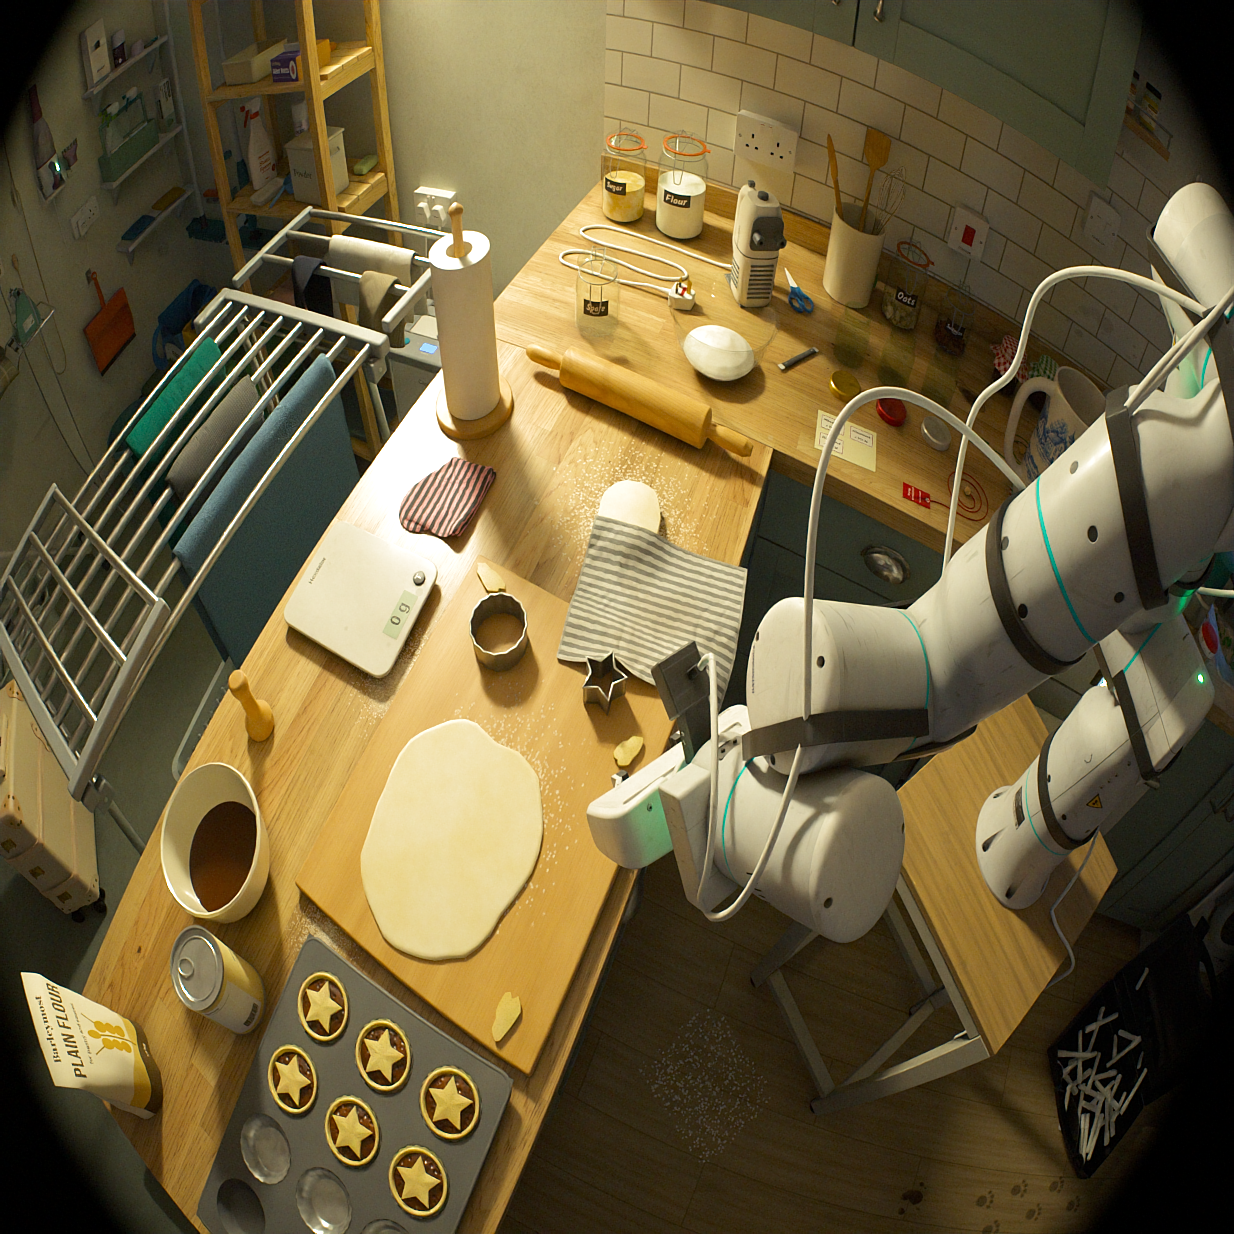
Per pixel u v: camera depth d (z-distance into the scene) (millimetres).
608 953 670
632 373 1056
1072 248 1063
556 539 951
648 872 1625
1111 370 1154
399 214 1901
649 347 1184
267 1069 545
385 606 862
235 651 1043
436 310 940
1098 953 1404
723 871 520
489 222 1791
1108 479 298
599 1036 1409
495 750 763
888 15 776
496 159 1648
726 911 479
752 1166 1235
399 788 732
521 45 1402
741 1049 1390
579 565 928
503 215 1757
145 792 1614
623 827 584
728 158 1388
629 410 1057
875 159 1182
